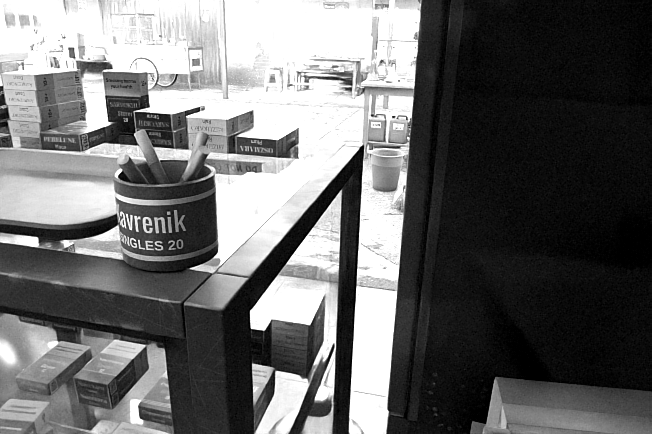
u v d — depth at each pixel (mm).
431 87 928
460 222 999
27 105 665
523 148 924
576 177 918
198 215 314
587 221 940
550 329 1029
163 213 301
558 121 894
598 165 902
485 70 895
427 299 1071
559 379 1062
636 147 877
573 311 1005
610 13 819
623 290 967
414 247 1042
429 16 889
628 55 833
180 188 300
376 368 1955
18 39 12398
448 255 1028
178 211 304
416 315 1105
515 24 859
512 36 866
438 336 1096
